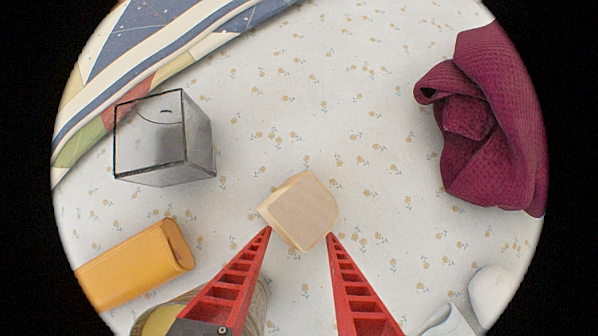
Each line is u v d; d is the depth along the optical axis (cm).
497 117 19.3
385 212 25.3
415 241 24.5
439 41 30.1
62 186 25.5
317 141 26.8
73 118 25.3
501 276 19.6
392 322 7.7
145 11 28.9
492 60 19.1
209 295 8.8
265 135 27.0
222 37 28.2
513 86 18.0
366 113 27.5
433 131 27.4
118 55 27.2
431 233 24.6
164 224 22.3
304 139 26.8
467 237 24.5
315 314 23.0
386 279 23.7
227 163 26.4
